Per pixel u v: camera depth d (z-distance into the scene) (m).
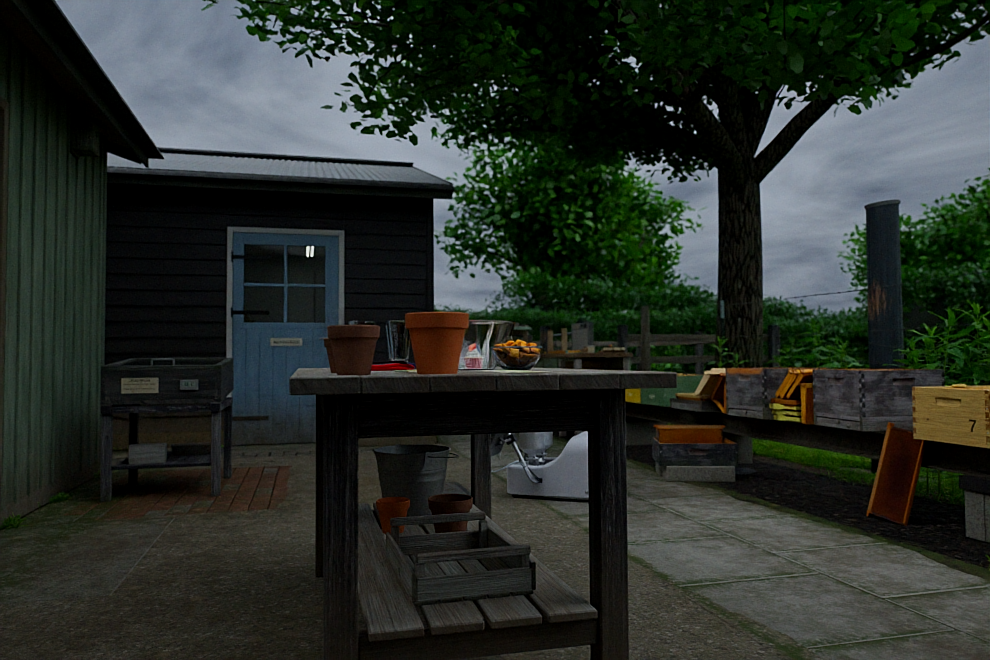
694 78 6.037
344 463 1.541
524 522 3.659
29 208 3.992
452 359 1.576
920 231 34.095
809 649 2.043
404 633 1.537
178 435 6.902
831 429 4.268
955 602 2.430
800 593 2.535
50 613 2.387
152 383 4.352
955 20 6.691
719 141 7.795
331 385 1.428
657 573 2.773
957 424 3.245
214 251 7.055
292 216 7.244
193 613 2.377
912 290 19.231
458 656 1.599
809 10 5.302
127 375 4.318
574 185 27.173
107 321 6.801
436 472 2.609
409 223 7.548
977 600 2.448
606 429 1.692
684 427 5.175
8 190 3.670
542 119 10.191
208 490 4.629
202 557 3.054
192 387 4.397
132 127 4.915
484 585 1.727
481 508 2.923
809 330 18.766
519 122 10.383
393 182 7.112
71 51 3.705
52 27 3.437
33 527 3.631
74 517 3.867
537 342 13.046
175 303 6.943
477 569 1.938
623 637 1.680
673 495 4.349
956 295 21.279
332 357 1.784
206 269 7.028
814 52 5.196
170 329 6.928
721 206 8.395
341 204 7.383
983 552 3.042
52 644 2.125
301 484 4.828
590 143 8.911
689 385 5.954
